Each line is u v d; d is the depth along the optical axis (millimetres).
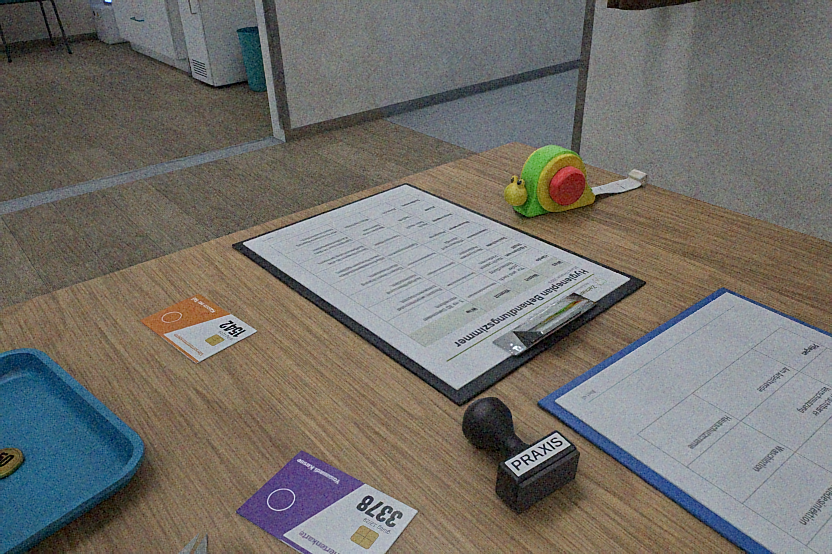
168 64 4809
